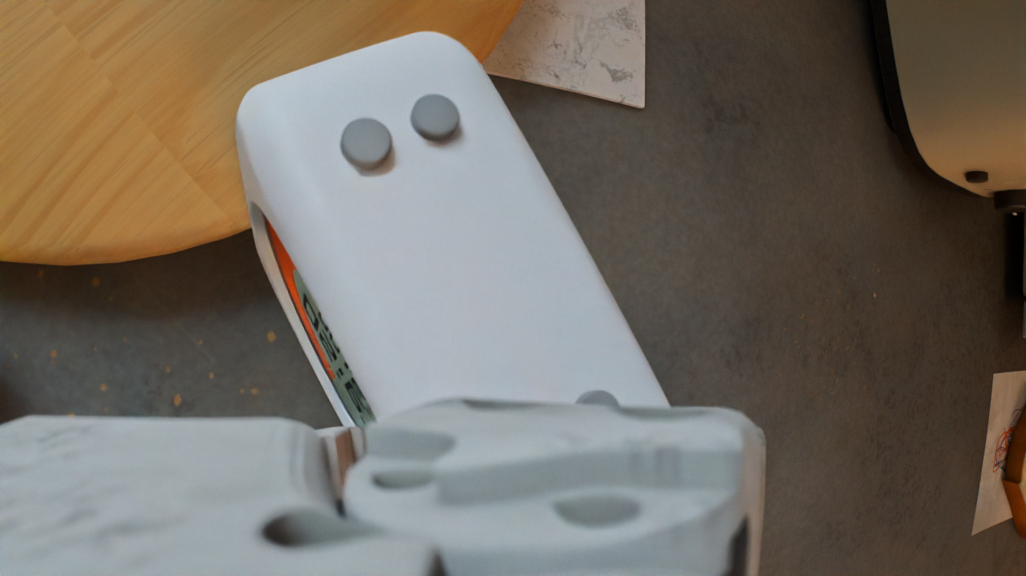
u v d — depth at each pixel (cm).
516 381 7.8
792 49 24.1
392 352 7.4
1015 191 26.3
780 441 23.7
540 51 18.9
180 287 15.0
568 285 8.4
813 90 24.6
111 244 12.4
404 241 7.7
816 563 25.4
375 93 8.1
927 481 29.8
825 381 24.9
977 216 32.0
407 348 7.4
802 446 24.3
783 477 23.9
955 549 32.3
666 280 21.1
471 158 8.3
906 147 26.3
